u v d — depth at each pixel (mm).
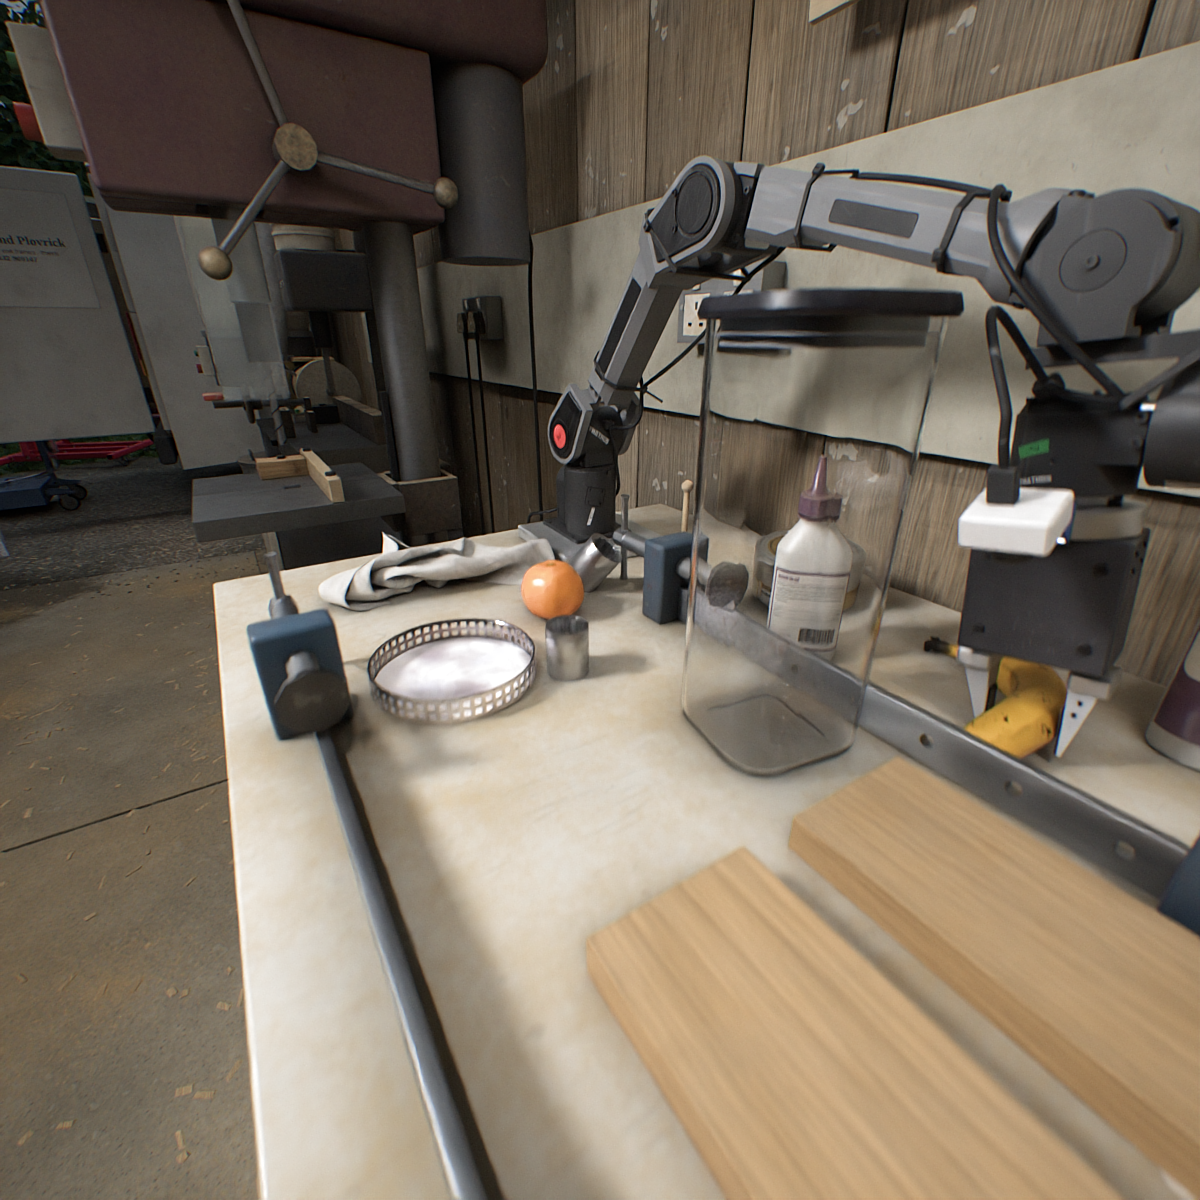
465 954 258
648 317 559
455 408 1749
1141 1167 192
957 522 592
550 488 1340
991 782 334
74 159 780
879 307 244
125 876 1291
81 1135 874
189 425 3628
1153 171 407
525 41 833
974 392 534
